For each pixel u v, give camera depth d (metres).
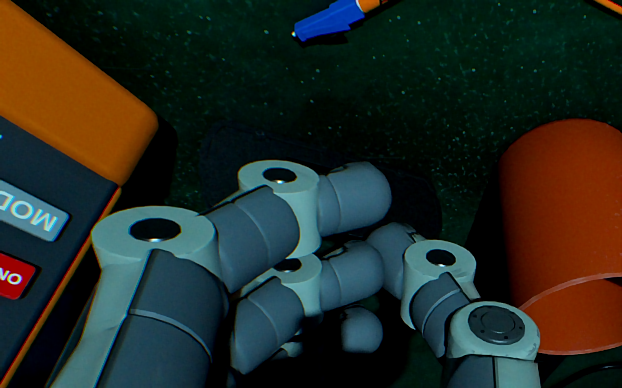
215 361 0.136
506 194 0.244
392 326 0.403
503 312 0.168
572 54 0.212
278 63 0.197
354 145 0.237
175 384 0.094
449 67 0.209
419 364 0.478
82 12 0.171
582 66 0.217
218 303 0.119
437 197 0.277
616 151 0.239
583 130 0.238
